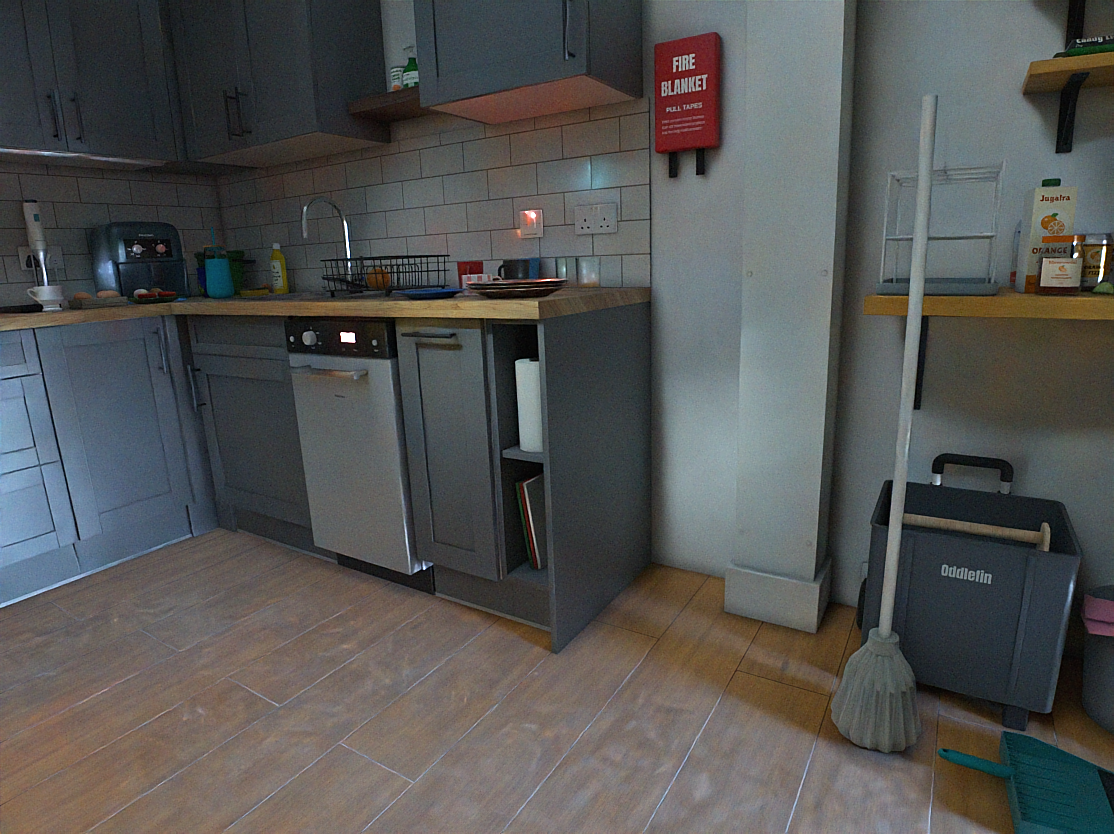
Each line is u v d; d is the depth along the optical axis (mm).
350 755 1339
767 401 1668
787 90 1482
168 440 2334
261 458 2242
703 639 1717
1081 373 1447
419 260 2406
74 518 2094
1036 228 1204
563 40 1537
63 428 2038
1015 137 1417
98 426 2134
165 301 2312
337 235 2607
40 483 1995
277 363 2063
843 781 1223
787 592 1732
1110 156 1335
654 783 1242
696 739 1354
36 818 1177
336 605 1955
